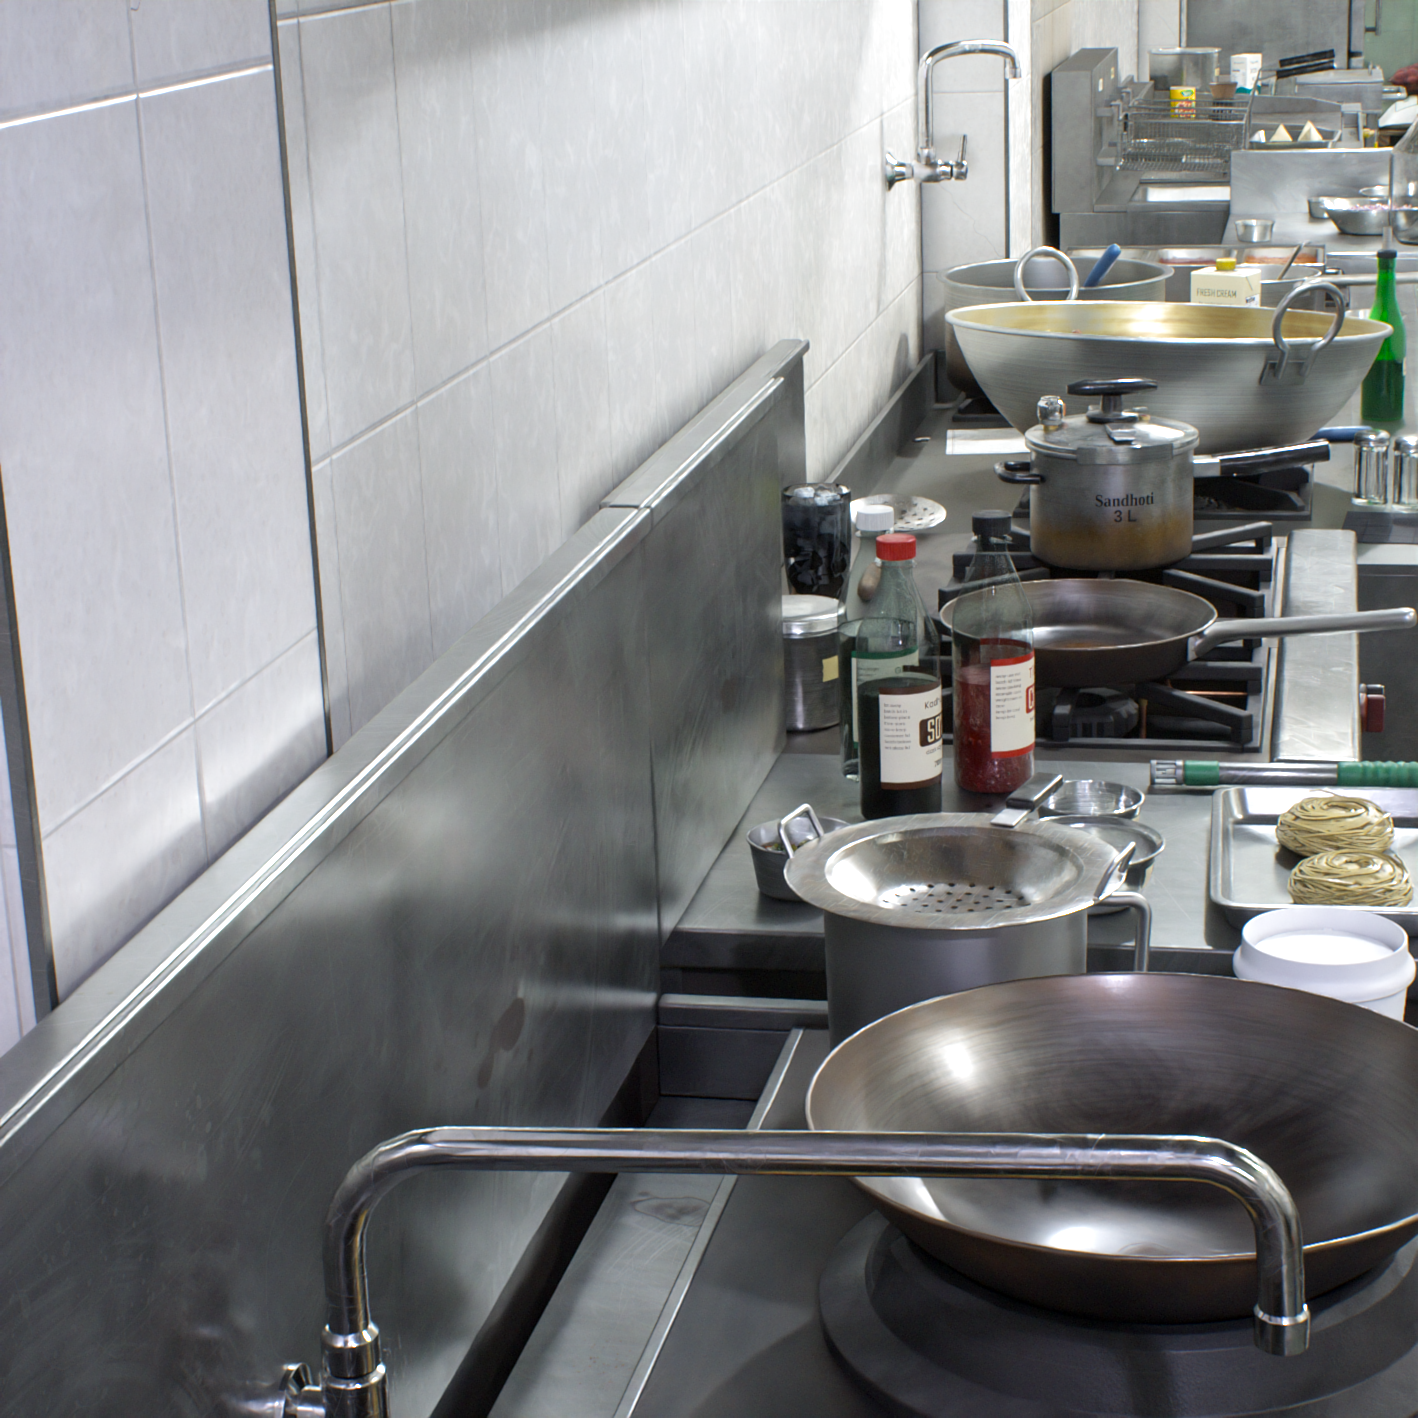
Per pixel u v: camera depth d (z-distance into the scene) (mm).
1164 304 4309
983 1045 1855
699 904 2304
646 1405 1642
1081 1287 1546
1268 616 3123
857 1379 1653
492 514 2418
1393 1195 1704
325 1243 1381
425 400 2231
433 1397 1654
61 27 1231
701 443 2321
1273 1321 1286
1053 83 6862
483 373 2382
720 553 2384
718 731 2394
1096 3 8369
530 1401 1778
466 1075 1703
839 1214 1863
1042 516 3252
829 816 2503
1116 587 2982
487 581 2409
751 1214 1868
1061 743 2717
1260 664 2844
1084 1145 1287
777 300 3644
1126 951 2186
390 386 2147
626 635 2069
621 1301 1897
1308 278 4900
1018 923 1889
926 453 4390
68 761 1256
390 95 2130
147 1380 1244
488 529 2408
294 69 1932
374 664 2126
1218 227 6879
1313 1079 1816
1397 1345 1618
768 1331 1719
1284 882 2302
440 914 1645
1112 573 3227
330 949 1462
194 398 1386
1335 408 3917
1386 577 3627
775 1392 1651
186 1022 1277
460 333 2316
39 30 1210
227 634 1435
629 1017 2107
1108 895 1934
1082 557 3223
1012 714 2521
